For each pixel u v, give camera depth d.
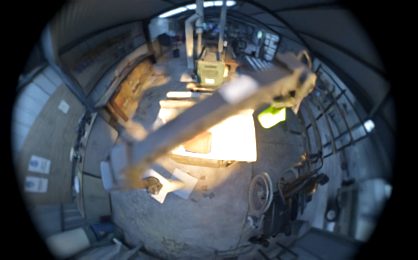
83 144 0.638
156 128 0.124
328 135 1.829
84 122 0.771
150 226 1.002
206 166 1.407
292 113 2.036
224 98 0.107
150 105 1.993
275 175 1.428
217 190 1.375
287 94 0.190
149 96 2.114
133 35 1.062
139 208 1.142
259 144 1.668
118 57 1.096
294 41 1.278
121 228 0.759
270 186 0.862
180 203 1.274
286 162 1.511
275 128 1.810
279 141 1.693
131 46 1.247
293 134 1.767
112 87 1.143
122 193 1.205
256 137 1.721
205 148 0.703
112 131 1.420
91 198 0.474
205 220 1.159
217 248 0.848
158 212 1.168
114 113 1.722
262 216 0.808
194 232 1.043
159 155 0.132
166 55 3.283
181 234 1.005
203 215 1.200
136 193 1.263
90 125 0.784
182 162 1.333
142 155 0.121
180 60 2.891
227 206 1.262
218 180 1.438
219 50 1.081
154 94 2.133
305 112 2.147
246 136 0.757
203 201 1.302
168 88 2.200
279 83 0.093
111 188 0.112
